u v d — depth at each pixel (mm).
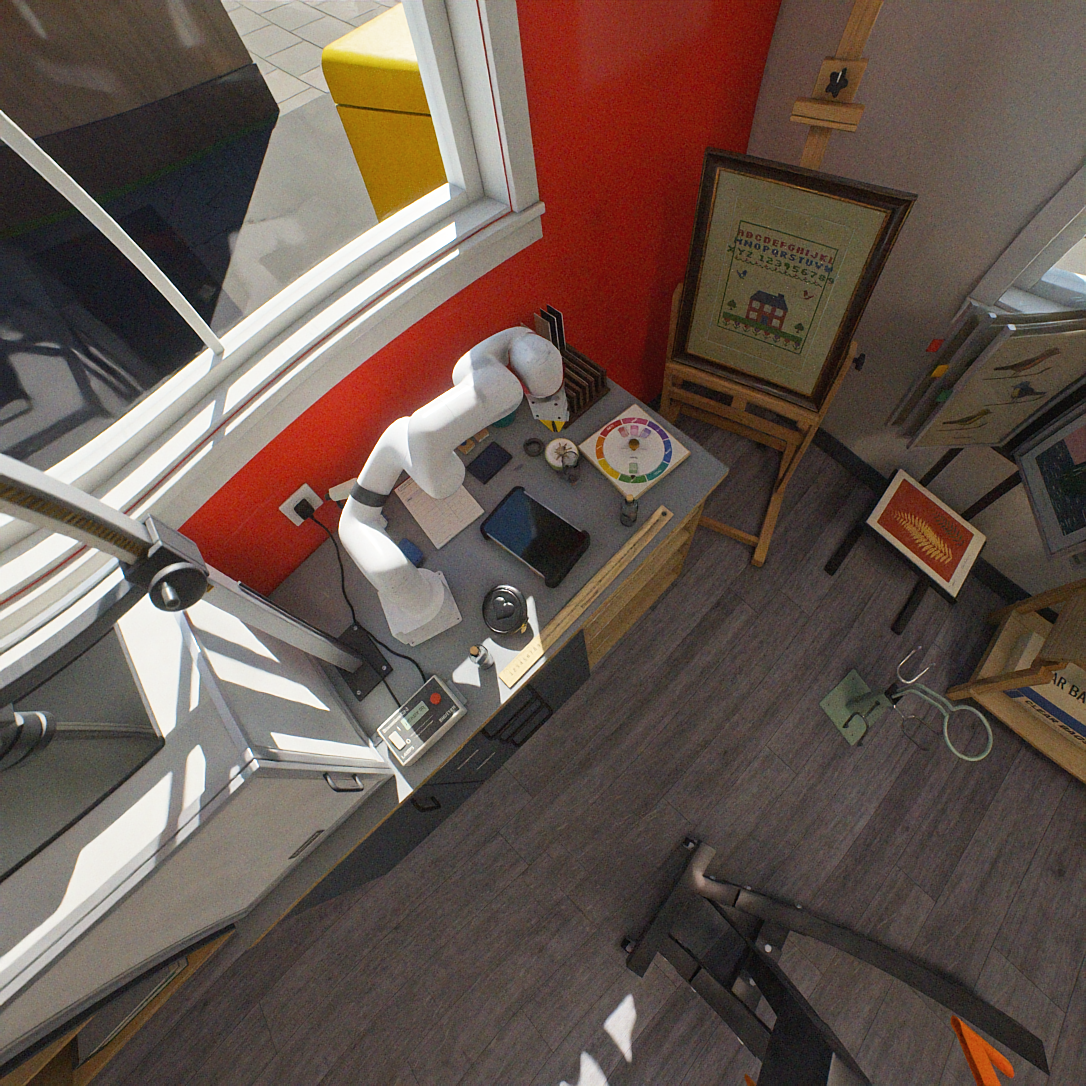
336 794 799
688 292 1339
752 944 1096
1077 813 1425
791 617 1810
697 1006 1305
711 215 1139
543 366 793
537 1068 1273
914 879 1388
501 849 1563
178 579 499
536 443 1248
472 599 1096
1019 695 1413
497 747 1319
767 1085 719
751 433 2085
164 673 600
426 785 1034
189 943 714
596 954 1394
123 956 588
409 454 800
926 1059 1225
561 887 1496
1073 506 1050
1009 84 928
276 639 944
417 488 1217
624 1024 1302
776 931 1266
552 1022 1318
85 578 730
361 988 1388
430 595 1003
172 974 1325
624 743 1684
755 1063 1240
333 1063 1316
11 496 367
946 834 1431
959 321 948
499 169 885
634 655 1809
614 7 791
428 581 1025
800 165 969
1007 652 1513
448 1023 1334
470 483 1217
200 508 852
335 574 1148
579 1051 1282
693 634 1821
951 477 1615
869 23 778
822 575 1864
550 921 1450
